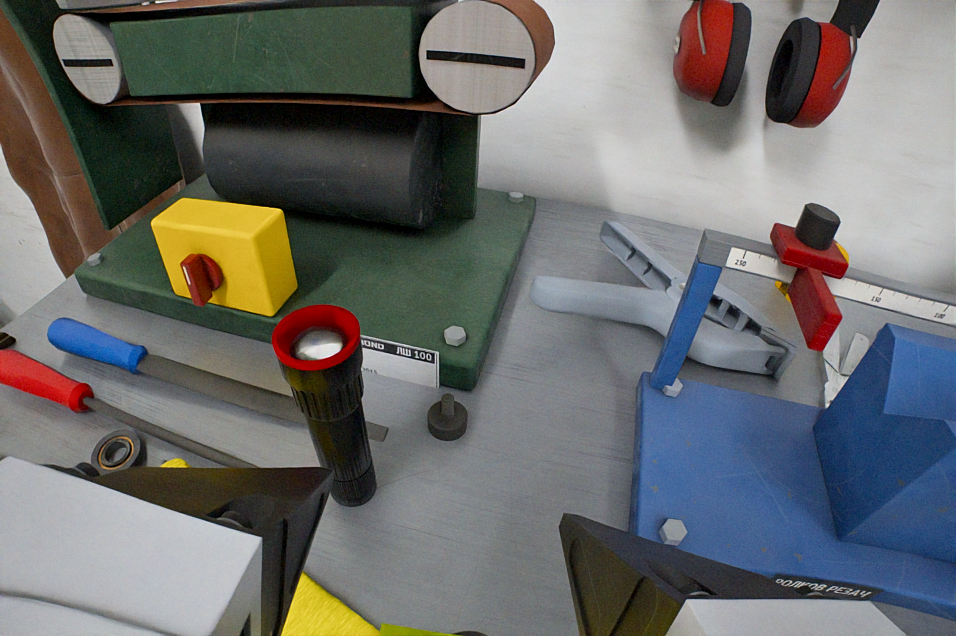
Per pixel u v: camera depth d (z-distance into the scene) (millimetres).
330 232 434
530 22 263
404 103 310
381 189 367
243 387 318
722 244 244
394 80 288
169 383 328
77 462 269
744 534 241
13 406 296
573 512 274
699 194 525
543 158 550
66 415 296
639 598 81
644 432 295
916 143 407
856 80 390
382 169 357
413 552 252
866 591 216
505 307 412
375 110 353
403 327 342
